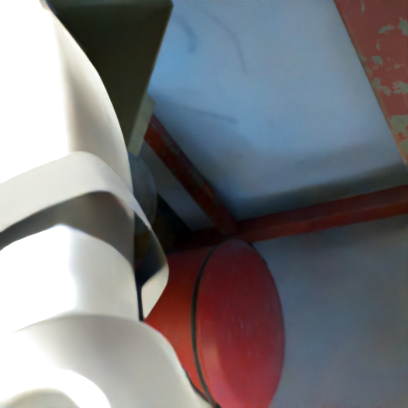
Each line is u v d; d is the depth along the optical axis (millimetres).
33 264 87
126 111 711
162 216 1371
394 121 190
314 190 1217
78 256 92
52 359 72
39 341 74
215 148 1193
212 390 793
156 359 83
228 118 1113
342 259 1140
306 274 1175
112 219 105
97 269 94
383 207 1068
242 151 1178
